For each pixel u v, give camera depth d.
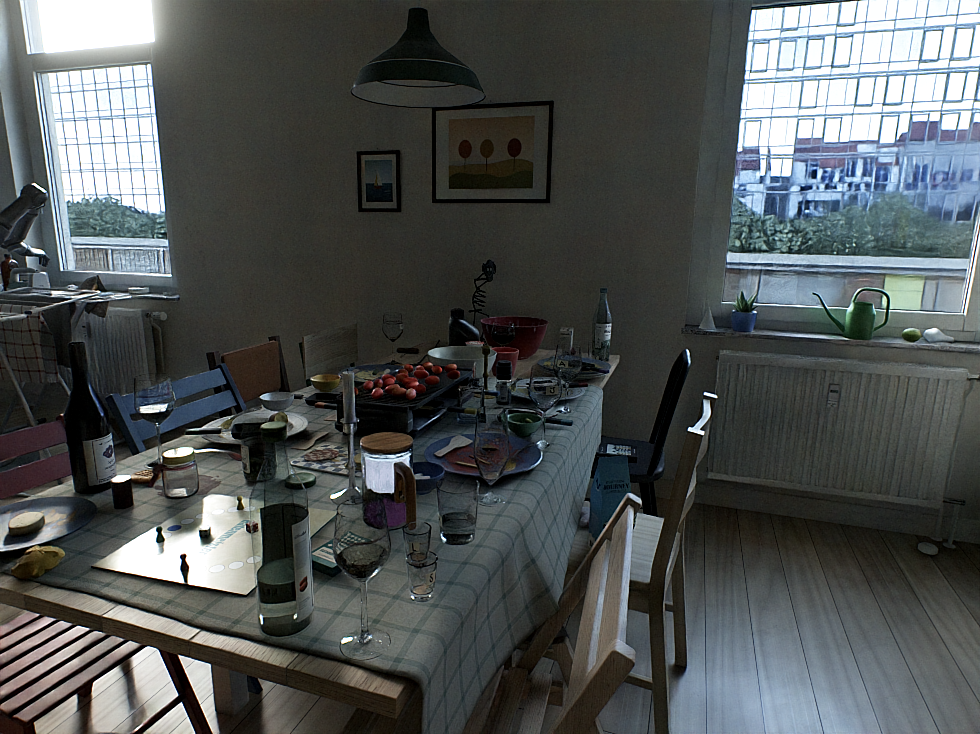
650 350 2.889
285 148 3.291
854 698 1.727
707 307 2.868
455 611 0.858
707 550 2.517
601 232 2.850
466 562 0.981
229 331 3.666
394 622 0.835
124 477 1.161
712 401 1.654
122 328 3.796
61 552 0.963
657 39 2.610
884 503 2.699
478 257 3.068
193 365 3.810
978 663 1.876
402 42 1.536
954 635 2.005
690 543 2.571
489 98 2.888
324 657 0.767
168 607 0.860
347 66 3.082
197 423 3.883
